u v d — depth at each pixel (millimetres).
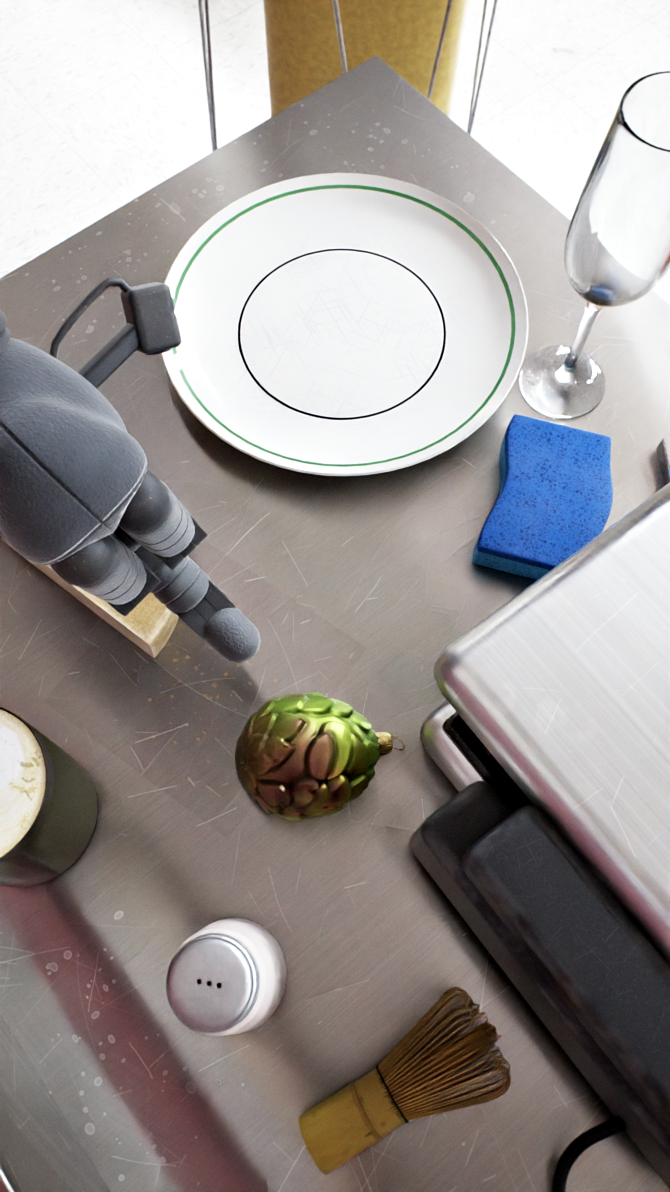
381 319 627
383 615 555
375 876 499
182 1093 462
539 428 570
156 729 531
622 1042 366
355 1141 428
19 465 314
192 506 584
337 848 505
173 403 612
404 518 578
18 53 2024
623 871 381
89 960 486
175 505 365
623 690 407
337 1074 464
